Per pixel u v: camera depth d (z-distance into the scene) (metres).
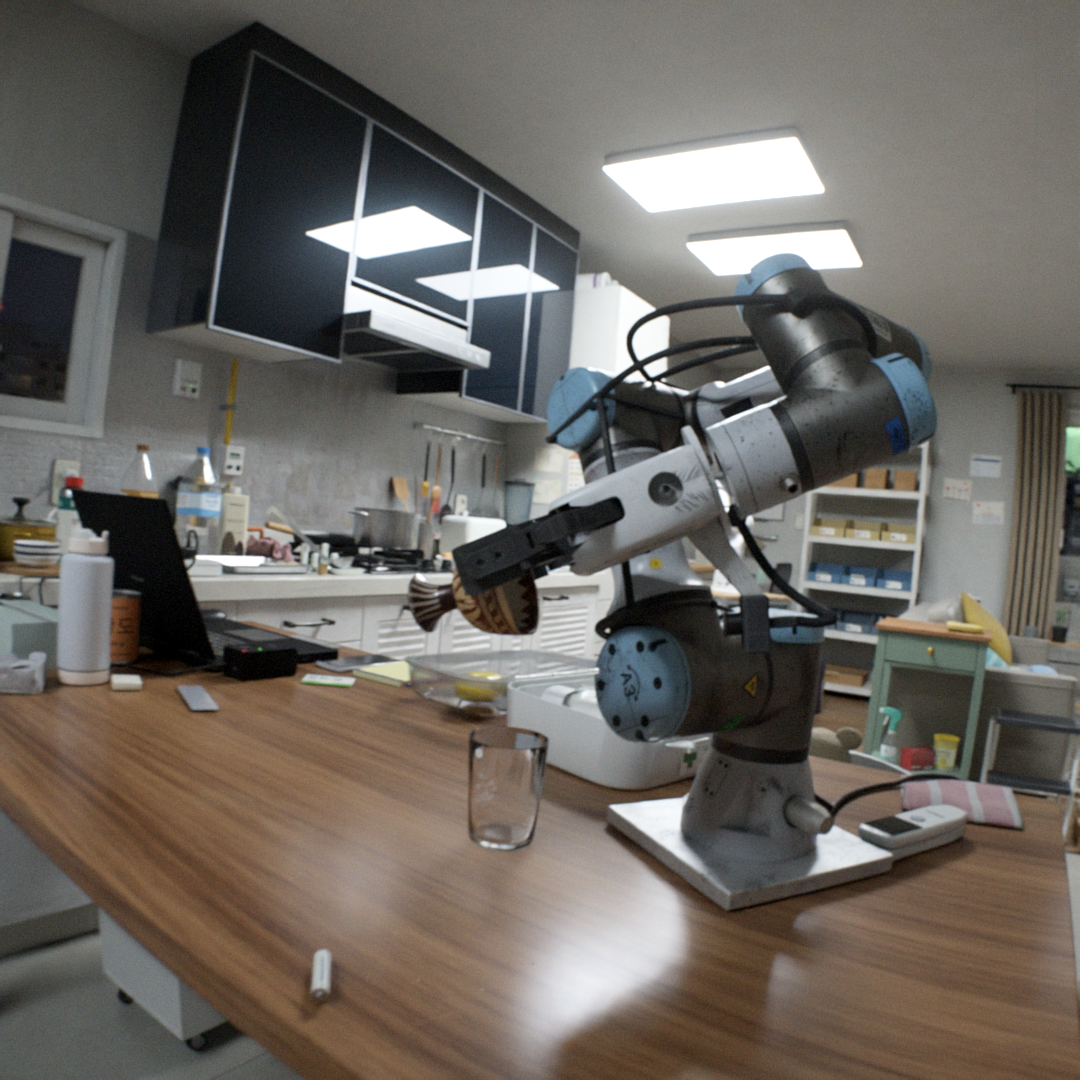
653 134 2.432
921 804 0.780
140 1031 1.231
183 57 2.064
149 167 2.039
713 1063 0.367
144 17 1.850
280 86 1.993
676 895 0.577
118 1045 1.175
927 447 4.725
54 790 0.638
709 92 2.124
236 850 0.583
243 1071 1.180
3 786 0.630
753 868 0.592
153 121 2.023
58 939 1.466
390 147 2.378
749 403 0.644
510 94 2.263
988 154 2.159
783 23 1.729
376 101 2.306
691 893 0.581
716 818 0.629
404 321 2.361
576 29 1.884
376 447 2.936
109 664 1.047
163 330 2.057
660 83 2.111
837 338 0.464
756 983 0.450
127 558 1.239
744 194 2.703
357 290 2.336
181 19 1.873
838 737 1.157
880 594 4.876
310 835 0.632
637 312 3.481
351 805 0.711
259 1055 1.233
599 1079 0.353
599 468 0.644
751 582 0.468
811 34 1.753
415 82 2.225
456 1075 0.349
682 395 0.704
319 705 1.065
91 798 0.636
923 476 4.736
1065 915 0.515
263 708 1.016
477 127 2.500
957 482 4.951
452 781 0.809
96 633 1.011
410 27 1.927
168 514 1.096
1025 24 1.487
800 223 3.004
